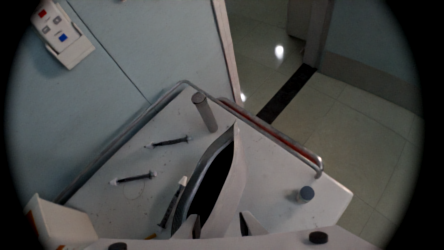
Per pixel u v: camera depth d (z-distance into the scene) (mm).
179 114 503
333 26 1214
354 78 1410
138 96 485
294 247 52
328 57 1432
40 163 375
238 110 550
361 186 1103
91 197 436
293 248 51
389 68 1144
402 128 1201
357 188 1104
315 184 341
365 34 1100
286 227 317
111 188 436
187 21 468
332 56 1401
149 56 447
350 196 316
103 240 62
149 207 392
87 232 357
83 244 335
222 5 507
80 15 299
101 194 434
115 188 434
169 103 534
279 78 1692
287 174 363
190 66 559
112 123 470
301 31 1785
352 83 1458
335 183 333
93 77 376
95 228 392
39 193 404
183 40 492
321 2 1187
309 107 1476
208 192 232
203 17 496
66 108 366
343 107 1405
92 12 311
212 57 606
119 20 353
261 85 1698
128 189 425
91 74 370
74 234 318
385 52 1087
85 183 462
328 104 1449
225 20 546
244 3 2498
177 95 585
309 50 1568
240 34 2149
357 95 1425
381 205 1012
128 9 354
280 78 1689
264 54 1892
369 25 1038
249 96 1667
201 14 486
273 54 1864
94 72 373
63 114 367
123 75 424
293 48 1845
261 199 351
